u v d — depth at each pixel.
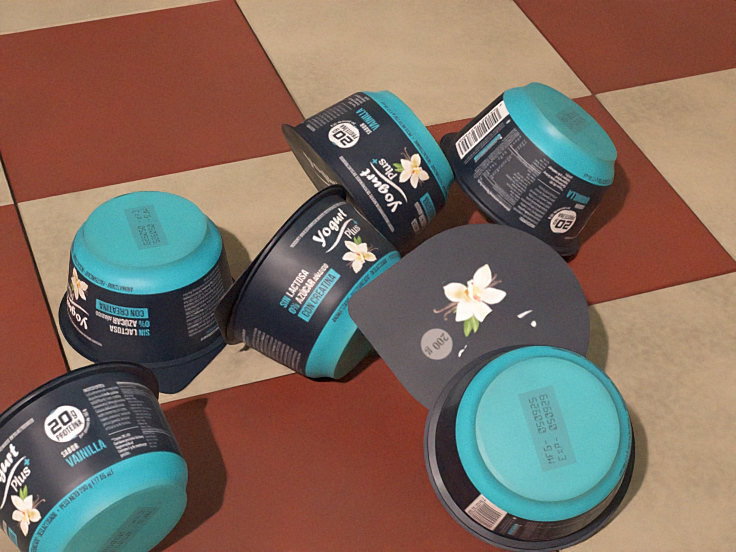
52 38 1.117
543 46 1.127
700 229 0.968
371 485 0.797
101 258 0.836
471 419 0.725
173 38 1.121
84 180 0.989
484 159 0.898
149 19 1.140
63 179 0.989
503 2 1.174
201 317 0.856
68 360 0.863
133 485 0.695
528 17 1.161
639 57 1.120
